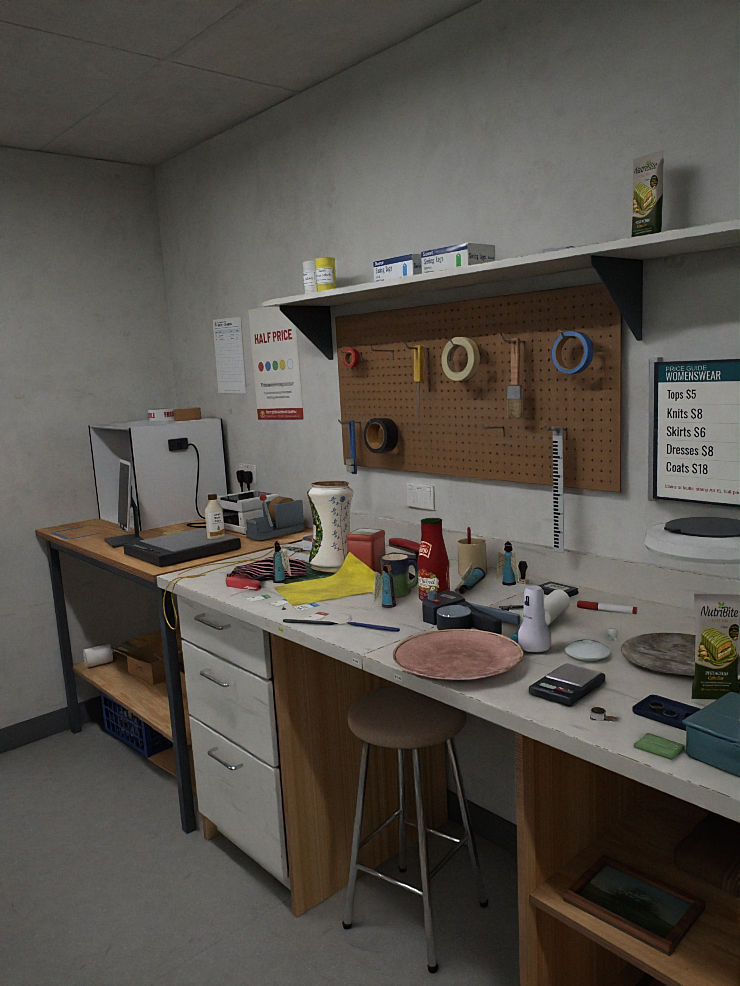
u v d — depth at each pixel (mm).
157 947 2006
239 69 2294
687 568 1751
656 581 1793
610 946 1296
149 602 3492
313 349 2668
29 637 3146
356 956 1939
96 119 2669
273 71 2323
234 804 2217
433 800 2428
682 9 1570
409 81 2150
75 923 2111
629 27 1658
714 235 1390
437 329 2186
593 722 1240
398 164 2230
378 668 1545
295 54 2206
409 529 2410
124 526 2730
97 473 3221
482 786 2370
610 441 1827
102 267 3203
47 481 3135
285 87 2462
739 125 1523
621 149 1714
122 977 1912
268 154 2688
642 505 1812
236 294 2979
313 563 2214
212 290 3107
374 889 2182
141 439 2923
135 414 3362
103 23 1947
